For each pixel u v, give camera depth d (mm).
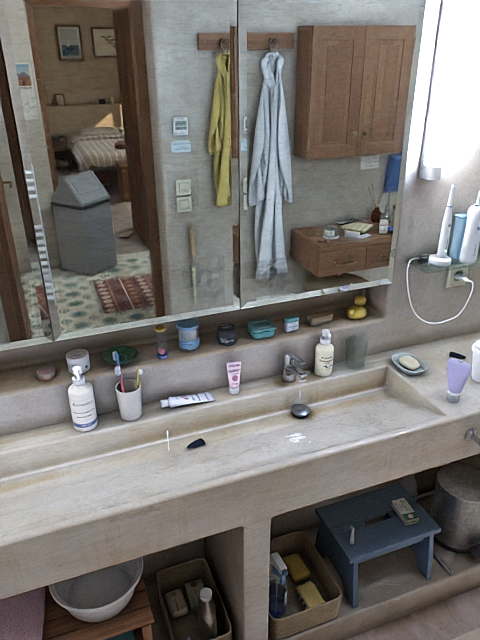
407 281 1796
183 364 1661
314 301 1913
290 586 1953
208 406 1659
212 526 1419
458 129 1666
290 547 2053
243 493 1409
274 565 1766
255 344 1733
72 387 1509
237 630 1737
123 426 1579
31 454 1506
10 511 1356
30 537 1230
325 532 1996
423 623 1959
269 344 1747
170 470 1479
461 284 1923
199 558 1925
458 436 1631
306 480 1474
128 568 1725
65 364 1629
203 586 1914
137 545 1353
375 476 1570
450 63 1503
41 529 1243
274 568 1777
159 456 1575
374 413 1711
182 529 1385
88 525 1273
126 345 1719
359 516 1959
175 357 1659
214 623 1692
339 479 1520
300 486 1475
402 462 1587
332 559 1977
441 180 1721
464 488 1998
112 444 1585
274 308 1866
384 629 1941
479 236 1732
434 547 2105
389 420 1639
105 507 1314
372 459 1535
